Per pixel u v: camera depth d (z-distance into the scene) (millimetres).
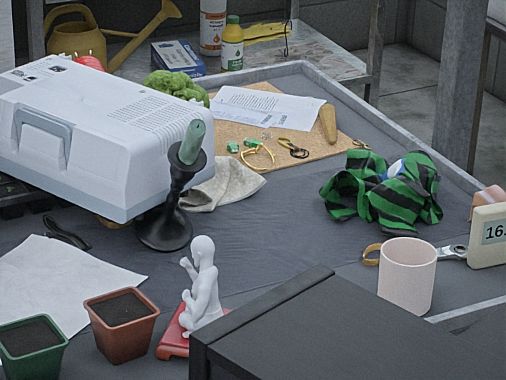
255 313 1290
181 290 1852
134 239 1973
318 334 1265
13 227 1997
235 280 1881
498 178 3963
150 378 1665
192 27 4469
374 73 4146
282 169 2205
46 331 1641
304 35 4431
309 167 2216
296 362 1223
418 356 1239
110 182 1867
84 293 1835
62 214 2038
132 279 1872
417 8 4839
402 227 2004
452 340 1266
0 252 1928
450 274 1921
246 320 1279
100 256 1928
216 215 2051
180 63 4013
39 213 2038
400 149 2292
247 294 1850
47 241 1943
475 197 2035
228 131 2321
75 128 1903
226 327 1266
